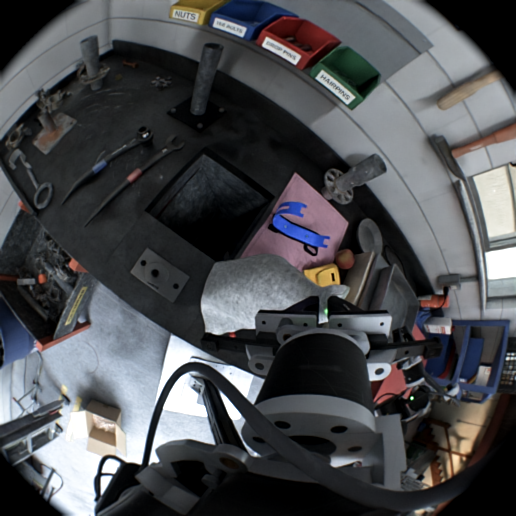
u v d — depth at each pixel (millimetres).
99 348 997
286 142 580
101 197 372
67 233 332
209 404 589
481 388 334
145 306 391
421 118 262
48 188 308
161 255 416
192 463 68
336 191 533
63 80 260
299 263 536
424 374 268
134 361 1079
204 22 169
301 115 480
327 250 578
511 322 332
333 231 597
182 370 90
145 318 1151
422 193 440
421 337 721
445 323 685
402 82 217
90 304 1017
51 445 513
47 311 606
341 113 404
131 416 983
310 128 508
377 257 509
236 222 826
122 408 971
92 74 279
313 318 119
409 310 541
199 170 573
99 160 371
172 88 458
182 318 417
